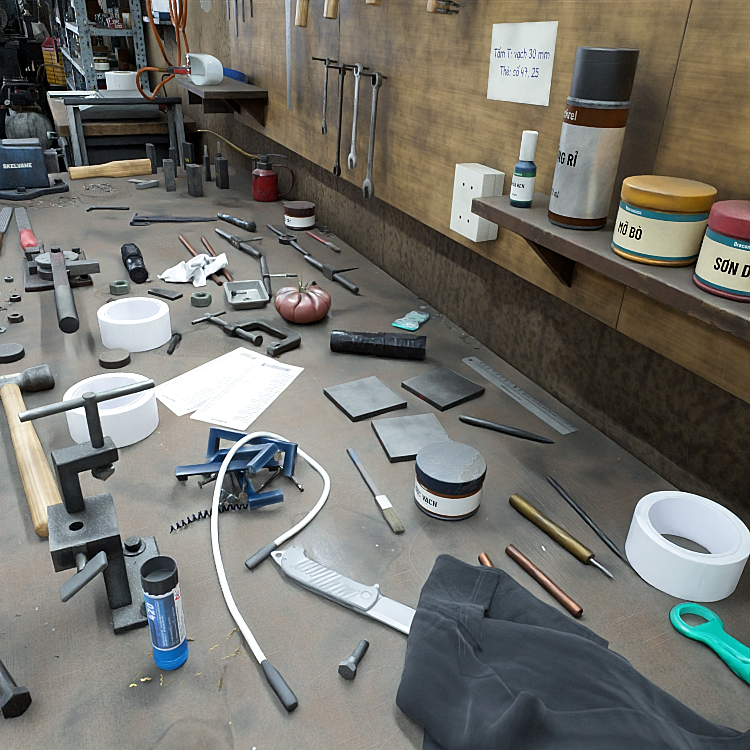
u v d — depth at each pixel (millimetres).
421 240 1212
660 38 649
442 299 1181
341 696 503
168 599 481
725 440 701
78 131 2456
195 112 2712
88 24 3376
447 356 1007
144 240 1438
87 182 1871
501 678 484
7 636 539
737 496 700
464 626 523
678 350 694
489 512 695
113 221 1553
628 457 792
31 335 1017
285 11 1530
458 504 669
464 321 1127
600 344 844
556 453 793
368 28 1183
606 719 451
